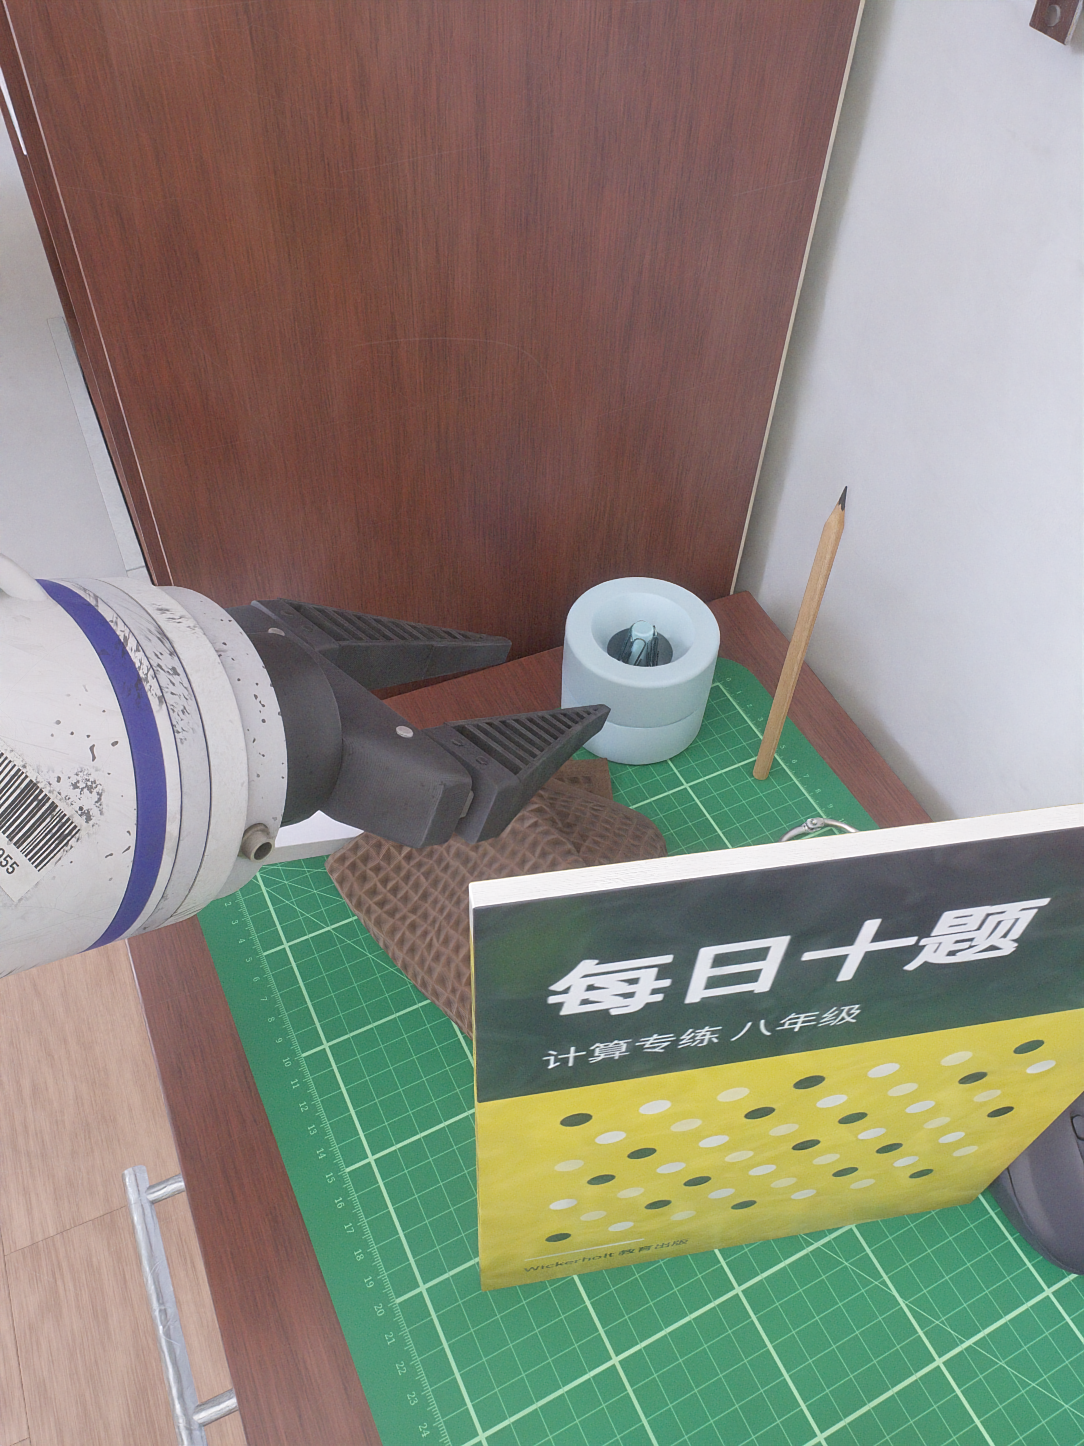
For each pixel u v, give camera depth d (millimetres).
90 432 1145
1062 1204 402
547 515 550
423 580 547
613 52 400
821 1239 416
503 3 373
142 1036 1275
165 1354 479
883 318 502
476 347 464
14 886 249
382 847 495
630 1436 374
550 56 392
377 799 355
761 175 462
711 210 464
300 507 485
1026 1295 407
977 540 489
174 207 376
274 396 442
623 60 404
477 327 458
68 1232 1140
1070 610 452
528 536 555
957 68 424
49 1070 1246
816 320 547
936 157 446
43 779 250
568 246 449
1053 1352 395
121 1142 1199
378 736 357
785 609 653
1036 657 477
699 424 549
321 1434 374
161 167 365
